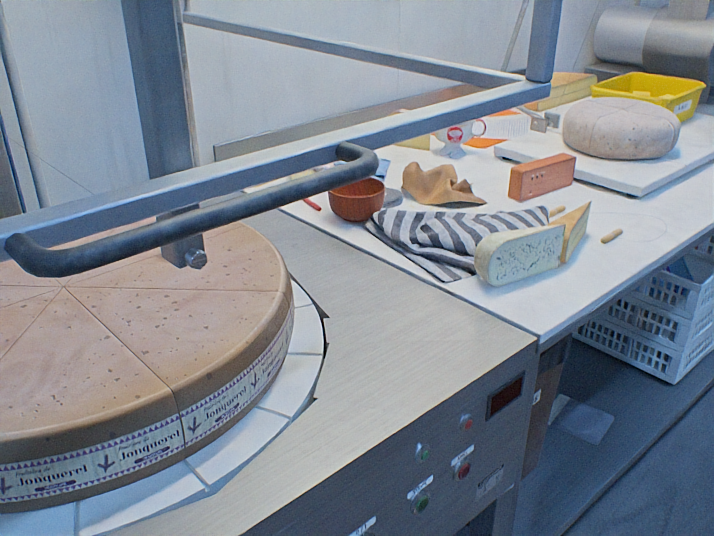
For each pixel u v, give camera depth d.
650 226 1.341
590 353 2.082
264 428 0.828
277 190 0.495
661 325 1.900
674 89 2.054
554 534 1.485
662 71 2.367
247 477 0.757
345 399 0.875
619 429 1.779
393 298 1.101
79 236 0.459
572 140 1.621
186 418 0.745
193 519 0.705
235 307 0.880
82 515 0.711
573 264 1.201
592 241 1.283
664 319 1.887
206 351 0.793
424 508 0.930
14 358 0.783
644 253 1.237
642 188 1.435
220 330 0.832
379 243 1.281
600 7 2.517
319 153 0.579
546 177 1.474
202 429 0.768
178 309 0.877
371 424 0.833
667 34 2.279
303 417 0.845
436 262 1.201
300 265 1.204
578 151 1.642
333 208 1.350
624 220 1.368
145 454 0.727
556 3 0.735
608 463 1.671
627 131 1.527
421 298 1.100
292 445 0.801
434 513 0.973
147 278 0.951
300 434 0.818
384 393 0.886
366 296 1.107
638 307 1.931
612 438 1.749
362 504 0.829
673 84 2.052
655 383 1.949
